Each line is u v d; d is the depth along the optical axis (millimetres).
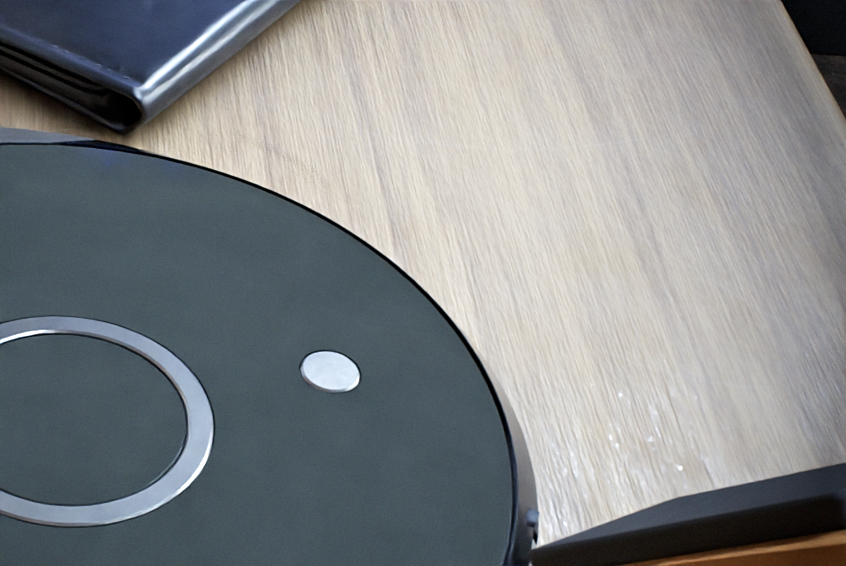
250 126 366
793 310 344
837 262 357
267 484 257
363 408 271
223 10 371
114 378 269
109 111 359
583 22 411
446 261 342
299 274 292
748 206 367
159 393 268
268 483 257
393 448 265
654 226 358
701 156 378
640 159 374
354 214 349
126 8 366
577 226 355
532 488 268
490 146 371
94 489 252
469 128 375
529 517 262
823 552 95
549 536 293
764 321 341
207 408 266
